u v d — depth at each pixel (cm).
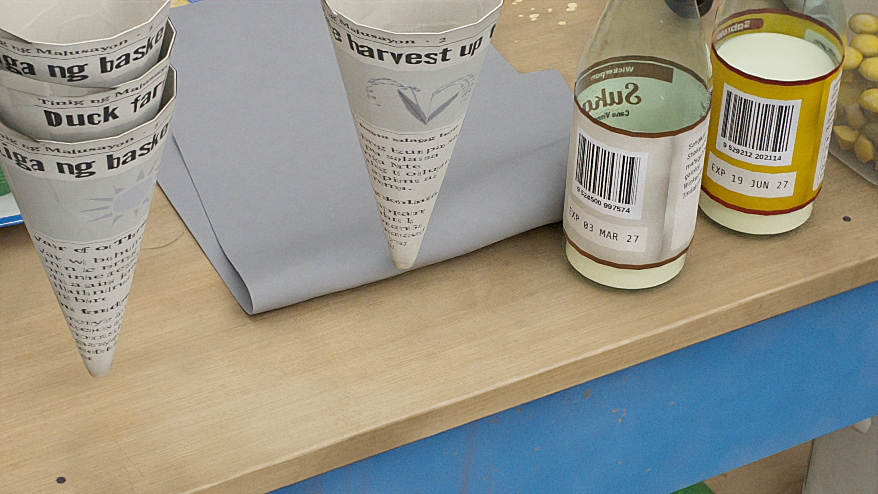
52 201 87.1
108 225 88.5
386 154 95.7
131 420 96.2
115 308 93.1
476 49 92.1
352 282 102.5
